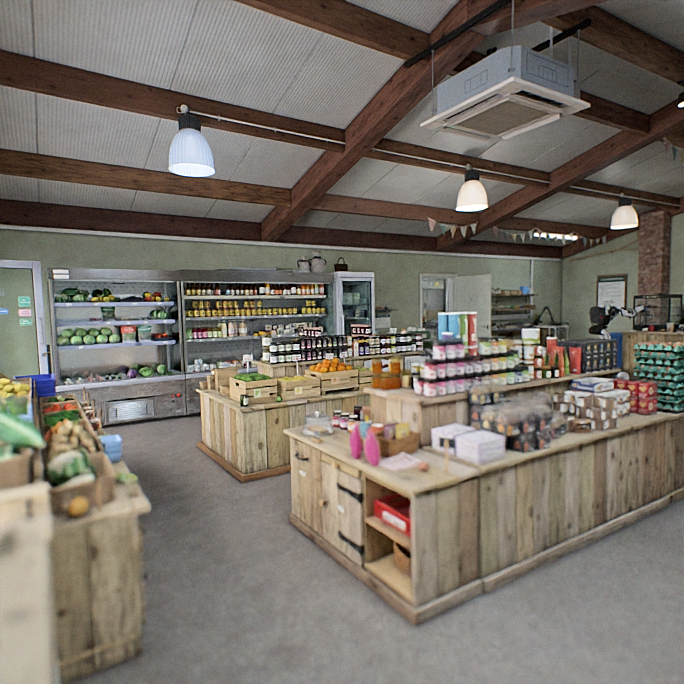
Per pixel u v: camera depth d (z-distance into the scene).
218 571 2.669
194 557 2.826
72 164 5.358
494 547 2.468
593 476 2.935
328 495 2.776
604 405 3.048
